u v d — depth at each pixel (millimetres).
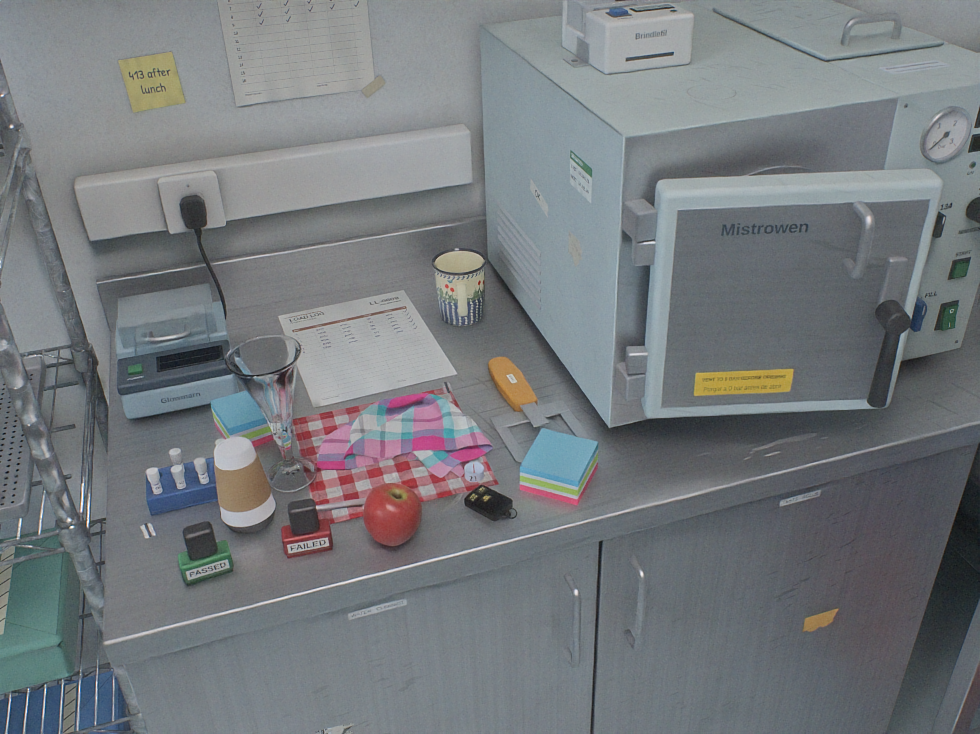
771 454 1230
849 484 1288
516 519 1142
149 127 1420
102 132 1403
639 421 1297
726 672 1432
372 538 1121
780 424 1282
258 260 1554
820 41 1287
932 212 1051
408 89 1513
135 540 1130
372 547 1109
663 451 1241
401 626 1158
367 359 1444
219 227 1534
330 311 1569
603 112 1099
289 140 1496
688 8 1498
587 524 1137
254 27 1392
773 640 1427
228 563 1071
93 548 1781
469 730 1308
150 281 1516
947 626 2143
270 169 1464
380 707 1224
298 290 1605
